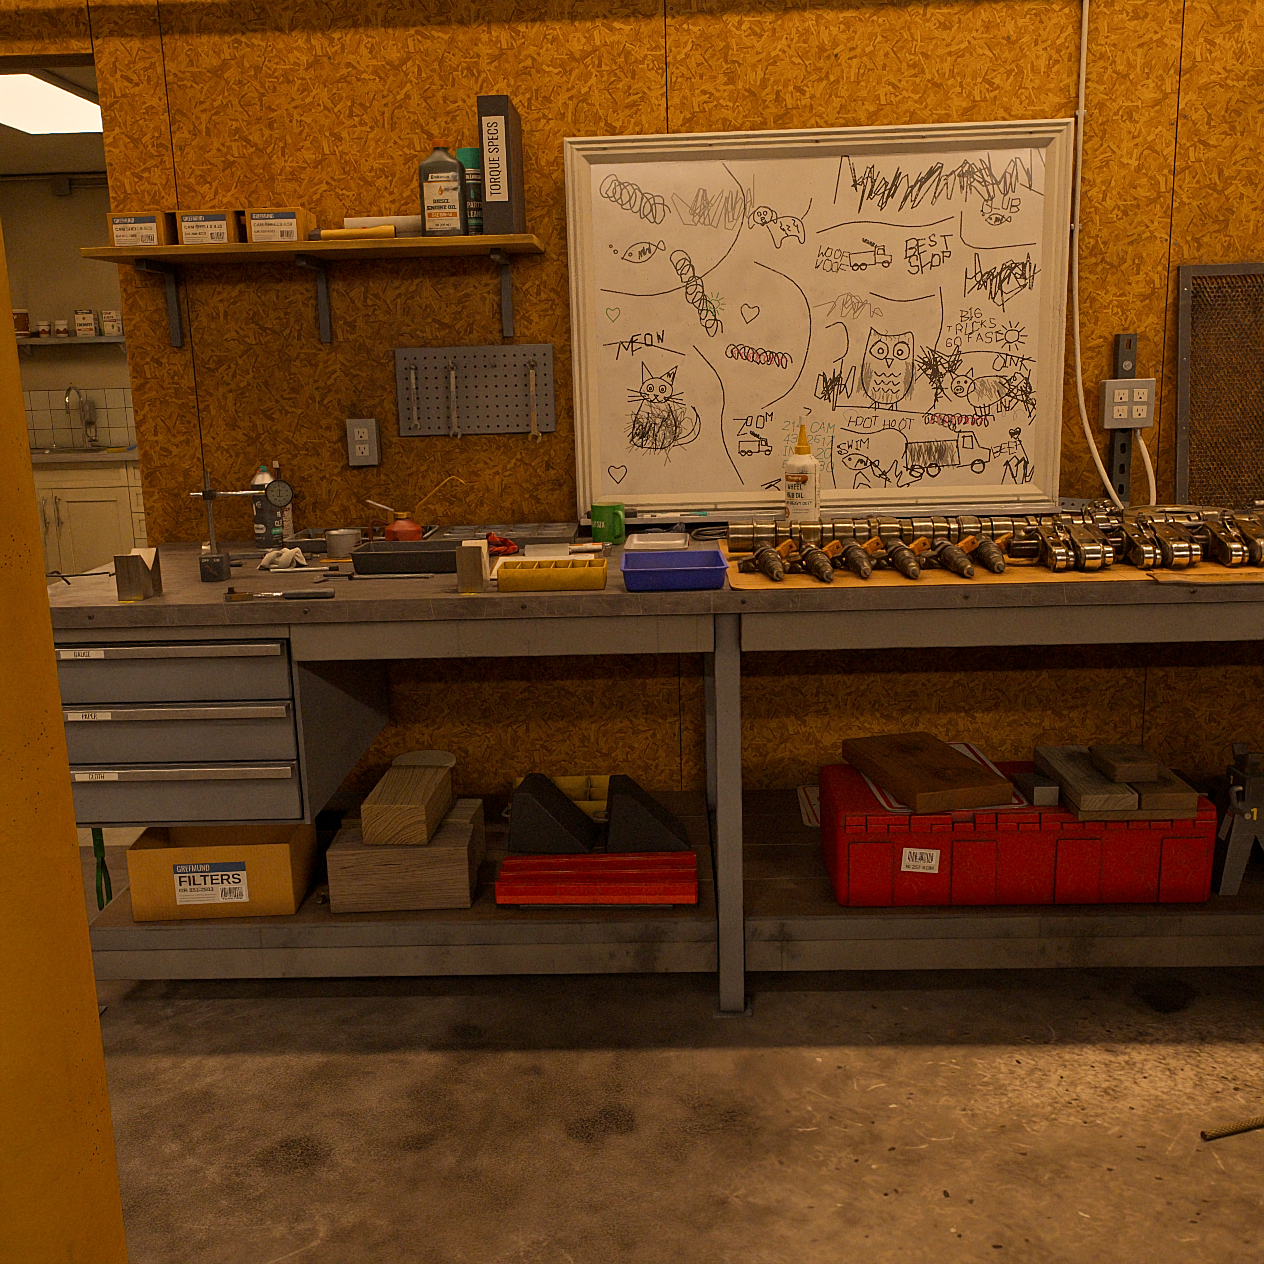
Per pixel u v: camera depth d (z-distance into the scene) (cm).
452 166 290.5
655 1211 205.0
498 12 307.5
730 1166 215.7
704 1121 228.5
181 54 311.6
